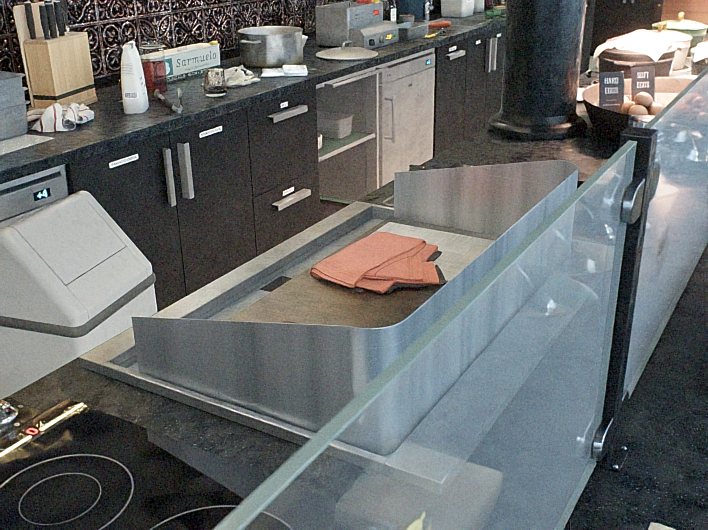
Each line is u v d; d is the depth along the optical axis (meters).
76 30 3.125
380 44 4.200
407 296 1.407
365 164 4.194
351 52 3.844
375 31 4.142
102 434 1.044
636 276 0.888
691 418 1.057
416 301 1.388
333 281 1.451
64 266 1.961
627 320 0.894
